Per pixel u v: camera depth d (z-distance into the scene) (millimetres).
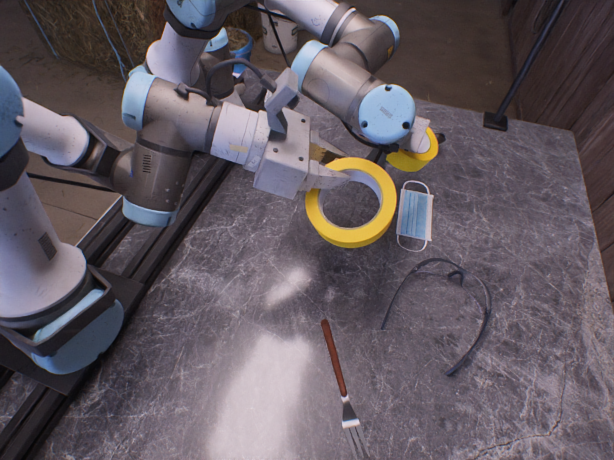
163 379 514
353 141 857
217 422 480
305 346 546
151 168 369
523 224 701
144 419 481
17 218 259
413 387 510
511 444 466
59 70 2445
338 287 610
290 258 646
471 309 586
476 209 724
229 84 734
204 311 580
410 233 681
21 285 289
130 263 589
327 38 465
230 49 1925
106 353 536
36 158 1877
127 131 2026
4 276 278
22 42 2704
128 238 670
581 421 484
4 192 243
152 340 549
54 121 355
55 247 305
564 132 888
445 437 471
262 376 518
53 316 314
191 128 362
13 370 476
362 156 823
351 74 392
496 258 650
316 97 417
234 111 373
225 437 469
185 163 388
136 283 559
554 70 1796
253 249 657
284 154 372
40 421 444
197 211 693
